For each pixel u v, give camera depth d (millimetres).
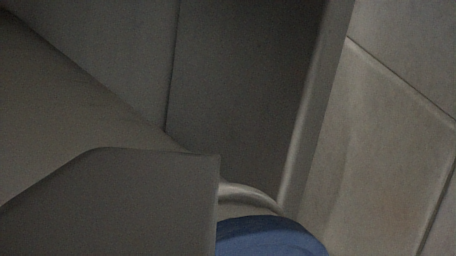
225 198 375
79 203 93
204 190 96
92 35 520
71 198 94
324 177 560
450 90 467
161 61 574
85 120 383
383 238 545
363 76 505
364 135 522
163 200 94
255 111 542
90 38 520
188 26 554
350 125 527
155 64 572
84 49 522
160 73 580
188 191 96
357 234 560
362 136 524
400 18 471
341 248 576
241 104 548
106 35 527
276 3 494
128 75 561
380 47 488
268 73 521
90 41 522
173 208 93
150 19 544
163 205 93
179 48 569
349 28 498
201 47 554
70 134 371
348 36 502
